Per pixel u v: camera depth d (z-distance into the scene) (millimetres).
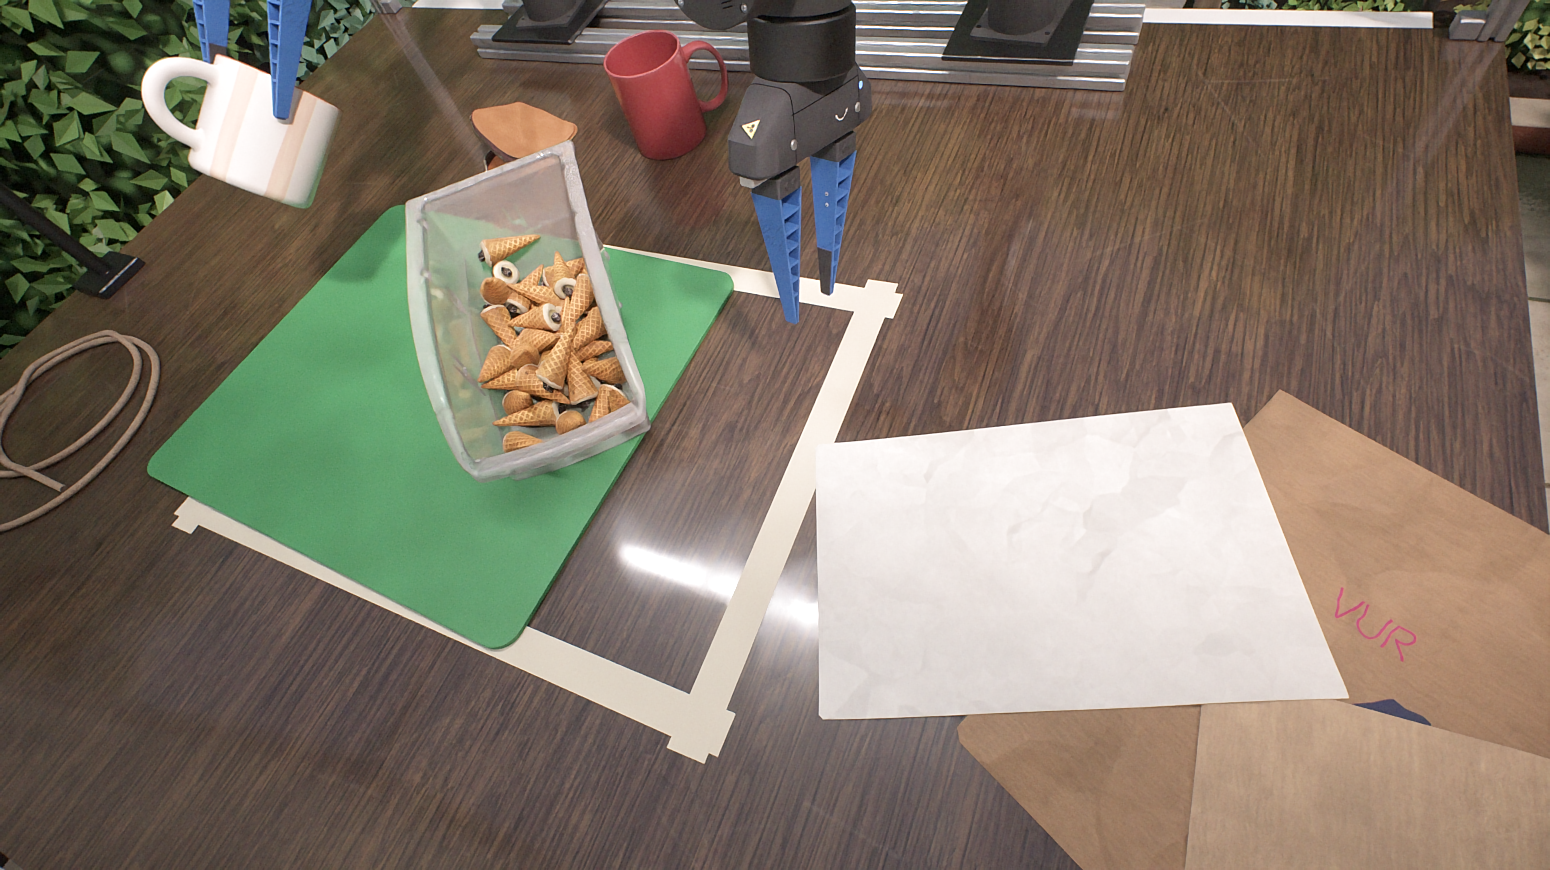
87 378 793
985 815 411
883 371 588
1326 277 554
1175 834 388
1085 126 695
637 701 484
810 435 569
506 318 656
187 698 554
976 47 734
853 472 543
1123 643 442
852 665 468
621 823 446
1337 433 487
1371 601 429
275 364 736
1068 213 640
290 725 525
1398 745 388
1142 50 738
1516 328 502
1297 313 542
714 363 628
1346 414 494
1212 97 682
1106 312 576
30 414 779
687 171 779
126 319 838
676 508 558
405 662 534
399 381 687
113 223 1853
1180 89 696
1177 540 469
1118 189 643
